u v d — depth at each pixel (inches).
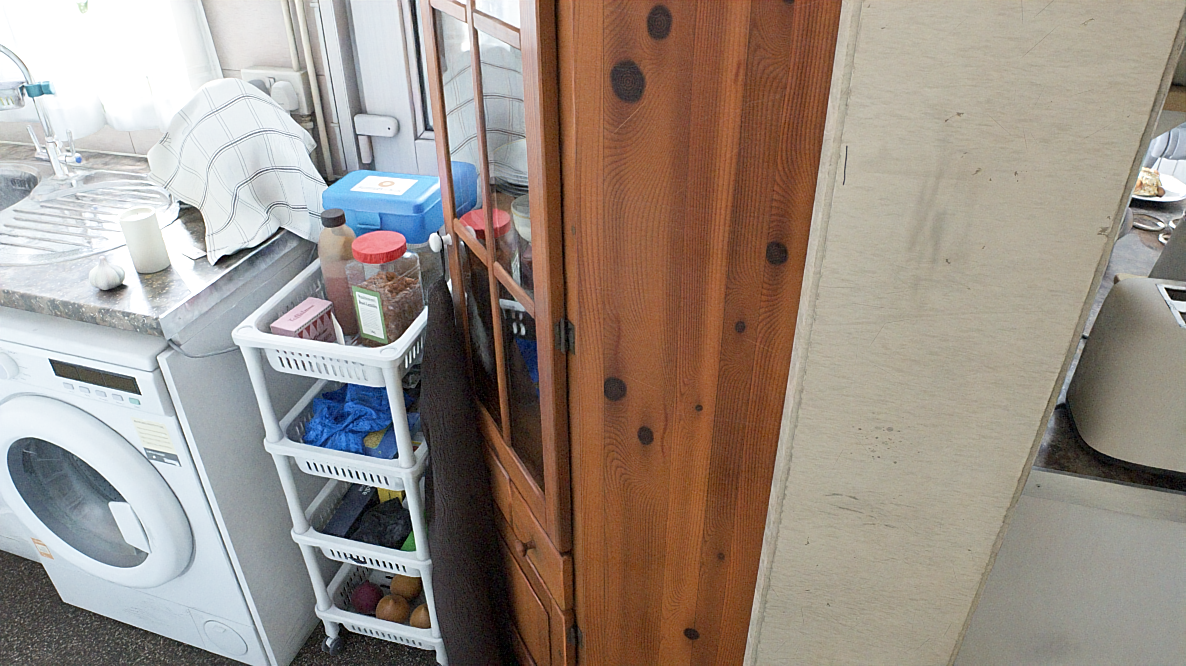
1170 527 35.70
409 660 68.69
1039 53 23.89
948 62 24.81
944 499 33.41
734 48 29.20
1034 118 24.87
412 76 62.56
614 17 29.90
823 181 28.69
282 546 64.80
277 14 61.71
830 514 35.65
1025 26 23.63
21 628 71.01
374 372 51.32
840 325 30.68
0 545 78.49
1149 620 38.72
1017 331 28.67
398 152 66.01
